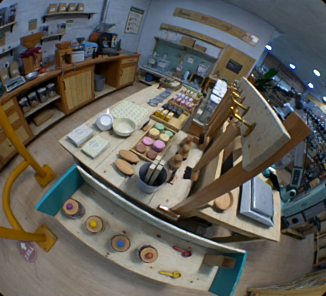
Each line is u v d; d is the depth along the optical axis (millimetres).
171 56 2653
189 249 544
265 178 700
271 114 156
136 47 2752
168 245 540
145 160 652
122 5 1336
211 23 1719
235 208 500
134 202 943
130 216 596
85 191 603
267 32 1280
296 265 752
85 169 835
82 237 445
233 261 401
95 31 1395
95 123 726
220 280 382
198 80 2818
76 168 511
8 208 428
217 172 493
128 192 529
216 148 265
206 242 457
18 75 648
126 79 2415
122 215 587
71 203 451
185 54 2490
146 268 431
